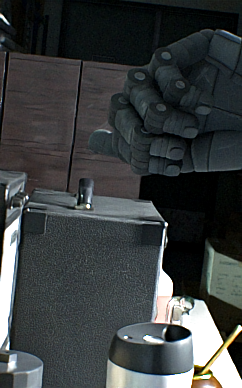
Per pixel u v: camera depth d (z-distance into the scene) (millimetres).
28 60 1811
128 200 1074
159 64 472
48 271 901
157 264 905
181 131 470
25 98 1820
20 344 908
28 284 901
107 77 1821
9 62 1811
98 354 913
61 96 1820
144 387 740
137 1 7121
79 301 906
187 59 481
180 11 7129
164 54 474
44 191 1065
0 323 1209
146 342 762
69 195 1055
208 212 7398
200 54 487
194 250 7358
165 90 472
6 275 1216
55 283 902
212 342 1501
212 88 507
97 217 897
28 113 1824
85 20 7234
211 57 492
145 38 7255
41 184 1839
